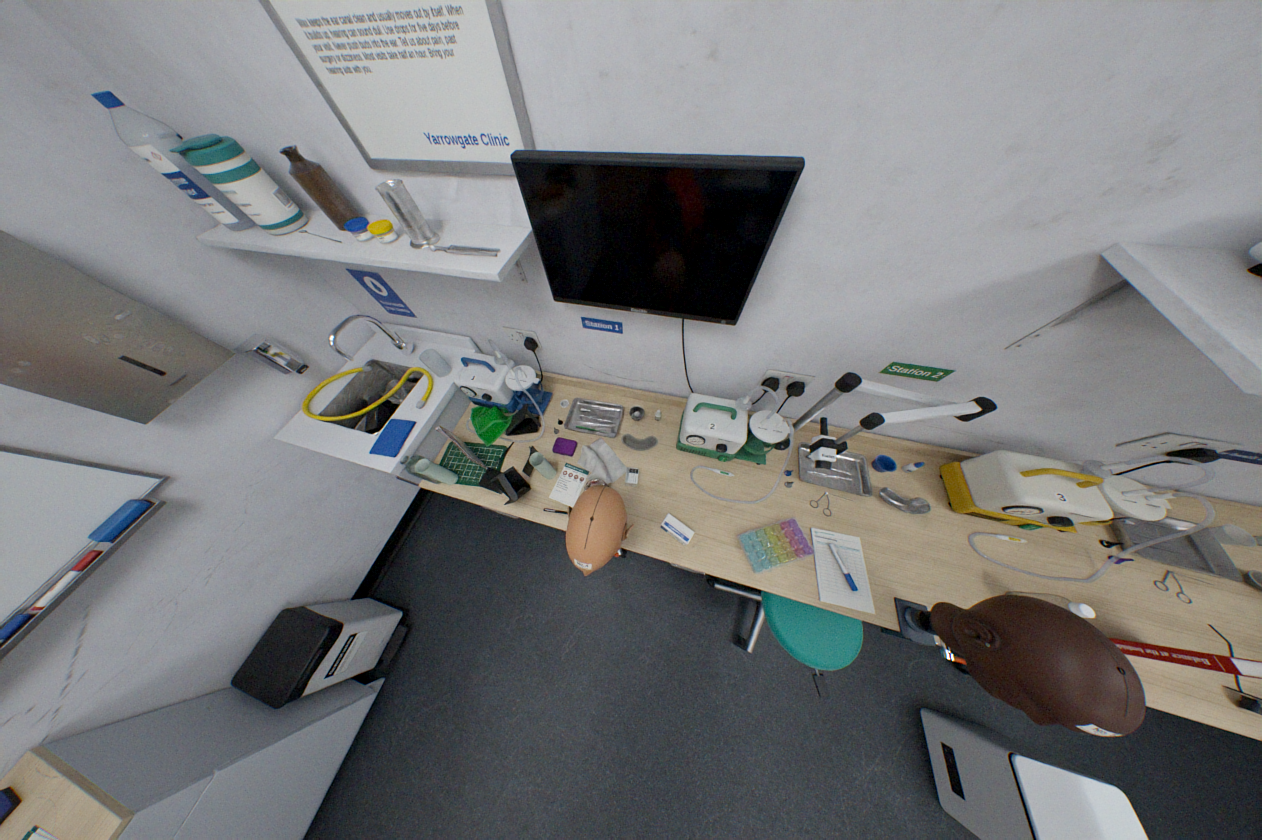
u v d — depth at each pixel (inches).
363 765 46.71
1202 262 15.35
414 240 24.75
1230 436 25.30
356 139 22.87
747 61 14.65
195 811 28.78
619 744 46.18
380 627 51.10
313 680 41.44
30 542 25.13
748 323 28.62
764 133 16.74
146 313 26.44
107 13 20.33
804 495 36.17
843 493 36.01
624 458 40.31
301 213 28.66
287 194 30.09
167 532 32.57
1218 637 27.08
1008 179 15.75
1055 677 17.66
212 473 34.98
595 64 16.16
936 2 12.02
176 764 29.36
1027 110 13.70
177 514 33.00
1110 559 30.66
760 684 48.84
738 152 17.76
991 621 20.89
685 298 24.84
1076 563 30.76
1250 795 39.89
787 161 15.68
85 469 26.88
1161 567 30.12
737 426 33.39
